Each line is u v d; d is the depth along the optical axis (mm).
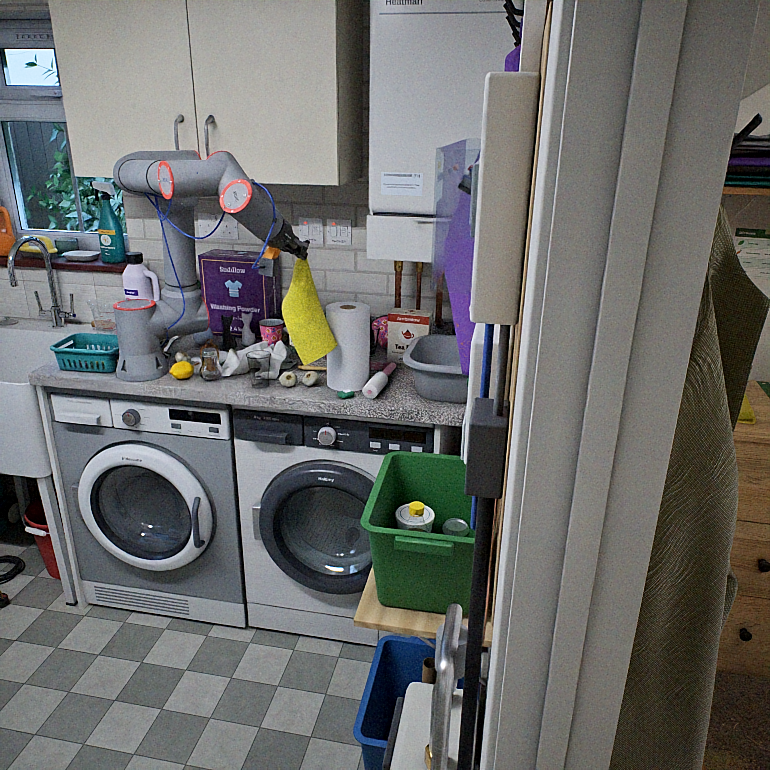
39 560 2599
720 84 467
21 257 2576
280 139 1891
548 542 628
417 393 1888
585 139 497
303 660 2142
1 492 2785
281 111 1863
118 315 1891
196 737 1873
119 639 2216
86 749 1834
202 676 2075
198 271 2427
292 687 2040
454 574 1395
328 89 1817
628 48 470
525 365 576
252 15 1787
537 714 707
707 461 761
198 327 2022
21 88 2500
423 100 1806
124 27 1864
